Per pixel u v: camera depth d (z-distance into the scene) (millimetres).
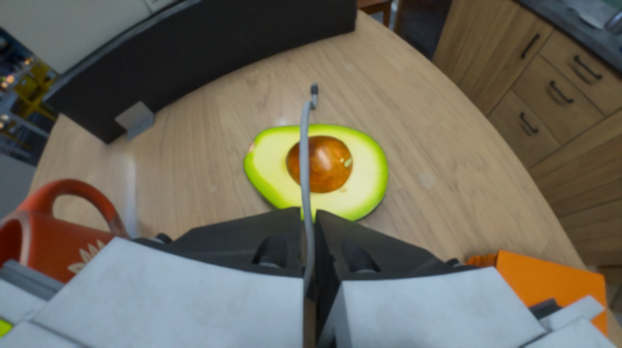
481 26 844
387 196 160
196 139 197
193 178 176
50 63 114
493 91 988
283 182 135
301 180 89
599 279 74
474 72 1060
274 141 153
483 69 984
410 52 241
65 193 93
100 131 187
